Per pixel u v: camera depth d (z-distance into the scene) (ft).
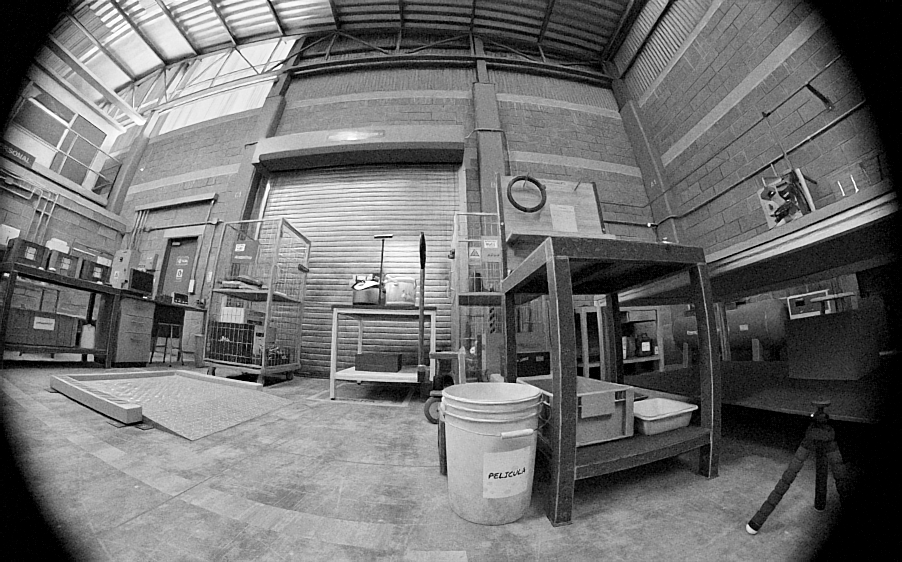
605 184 12.523
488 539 1.650
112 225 10.607
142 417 2.659
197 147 12.960
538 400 2.235
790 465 0.883
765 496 1.174
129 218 11.799
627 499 1.878
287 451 3.071
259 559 1.168
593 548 1.366
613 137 13.368
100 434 1.878
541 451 2.278
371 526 1.787
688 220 10.268
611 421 2.295
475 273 7.974
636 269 3.333
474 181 12.298
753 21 4.601
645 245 2.312
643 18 10.162
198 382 5.537
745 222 7.177
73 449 1.358
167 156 12.910
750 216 6.923
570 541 1.498
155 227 11.642
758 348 5.274
